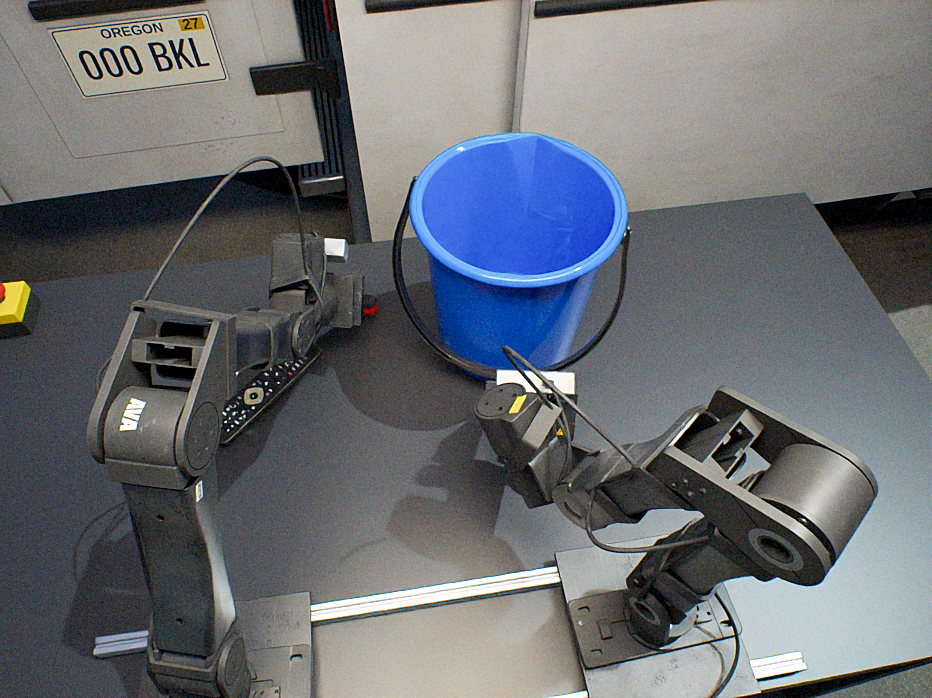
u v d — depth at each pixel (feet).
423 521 2.809
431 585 2.654
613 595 2.509
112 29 4.124
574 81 3.976
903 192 5.981
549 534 2.771
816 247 3.706
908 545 2.722
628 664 2.398
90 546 2.757
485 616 2.583
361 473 2.940
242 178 7.776
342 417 3.105
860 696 4.591
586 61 3.878
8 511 2.848
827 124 4.656
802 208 3.889
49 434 3.066
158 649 1.968
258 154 5.110
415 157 4.517
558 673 2.462
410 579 2.669
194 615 1.906
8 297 3.323
